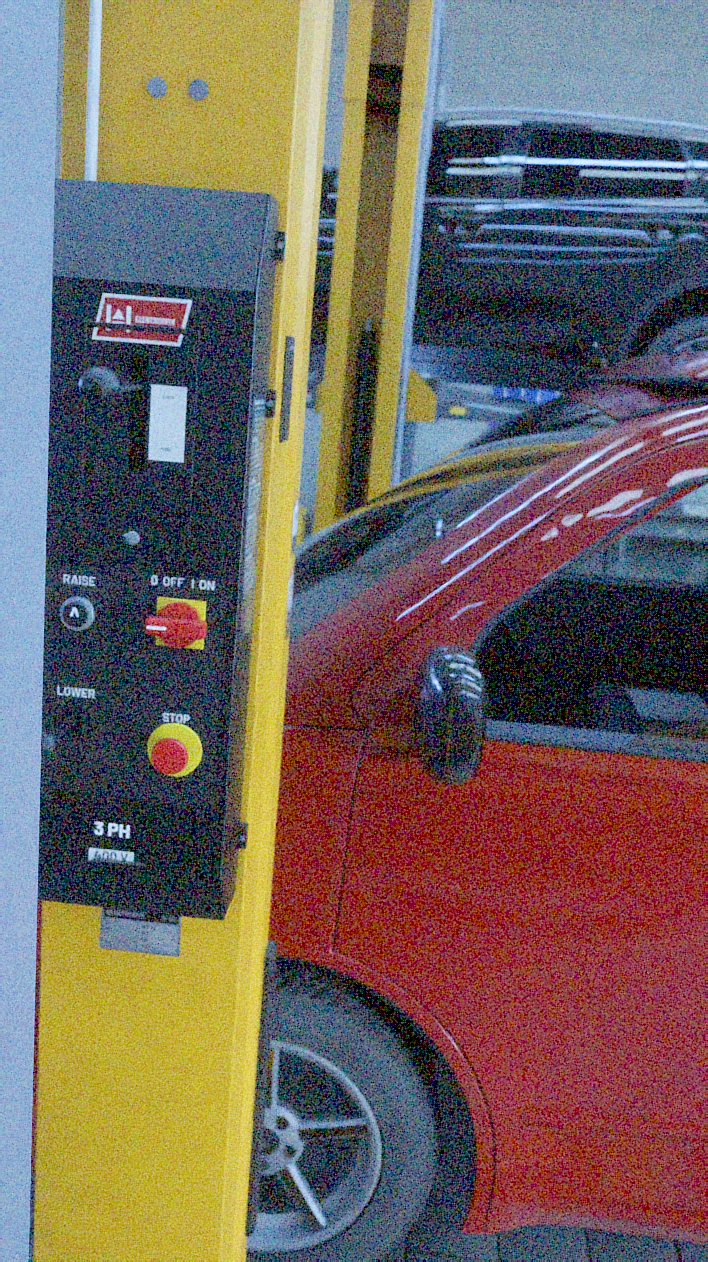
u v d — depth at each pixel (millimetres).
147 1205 1489
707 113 9087
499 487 3601
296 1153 2254
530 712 3814
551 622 3746
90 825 1267
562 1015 2090
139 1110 1461
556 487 2023
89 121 1198
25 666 538
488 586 1993
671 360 2380
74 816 1266
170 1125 1462
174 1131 1463
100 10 1179
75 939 1419
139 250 1152
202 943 1406
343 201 4075
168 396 1163
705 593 3686
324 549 4337
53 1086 1464
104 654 1225
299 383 1379
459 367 5746
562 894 2034
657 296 5538
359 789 2031
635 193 6869
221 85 1202
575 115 5708
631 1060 2103
